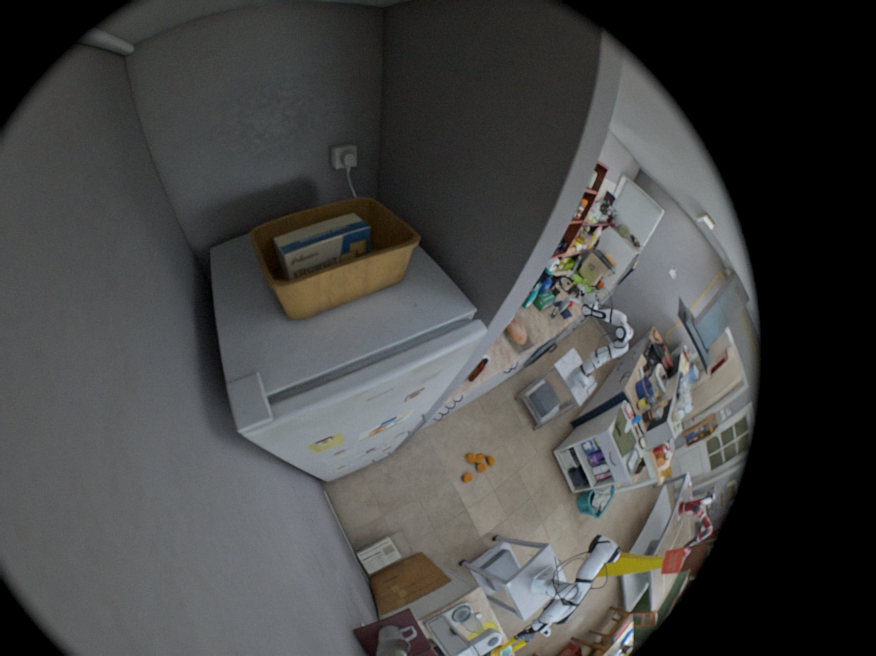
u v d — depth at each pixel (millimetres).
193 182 543
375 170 759
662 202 943
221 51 252
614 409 1448
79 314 167
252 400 458
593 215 1200
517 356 1568
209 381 554
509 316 620
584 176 244
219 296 610
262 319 566
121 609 65
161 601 111
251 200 685
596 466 1470
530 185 319
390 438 1220
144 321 323
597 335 2764
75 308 161
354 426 701
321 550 833
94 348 187
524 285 497
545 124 213
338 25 273
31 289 93
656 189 938
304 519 860
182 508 242
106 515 120
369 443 1068
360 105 533
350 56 376
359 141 645
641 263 1699
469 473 1961
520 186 341
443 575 1193
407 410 833
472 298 626
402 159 618
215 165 536
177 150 439
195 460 340
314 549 749
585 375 1537
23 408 72
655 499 1289
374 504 1926
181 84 284
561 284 2041
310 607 399
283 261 510
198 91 327
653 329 1704
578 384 1612
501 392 2400
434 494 1942
